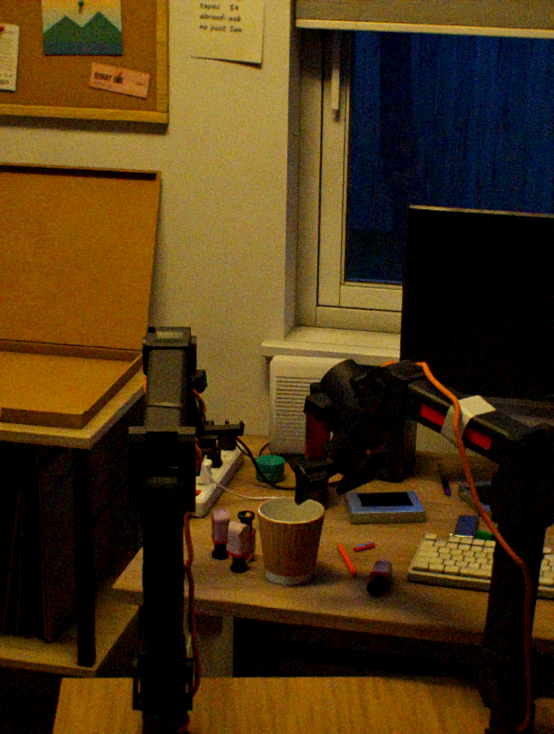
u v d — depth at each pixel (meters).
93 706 2.249
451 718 2.232
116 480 3.144
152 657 2.106
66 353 2.939
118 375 2.839
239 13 2.803
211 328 3.001
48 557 2.729
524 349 2.642
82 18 2.862
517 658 2.118
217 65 2.845
